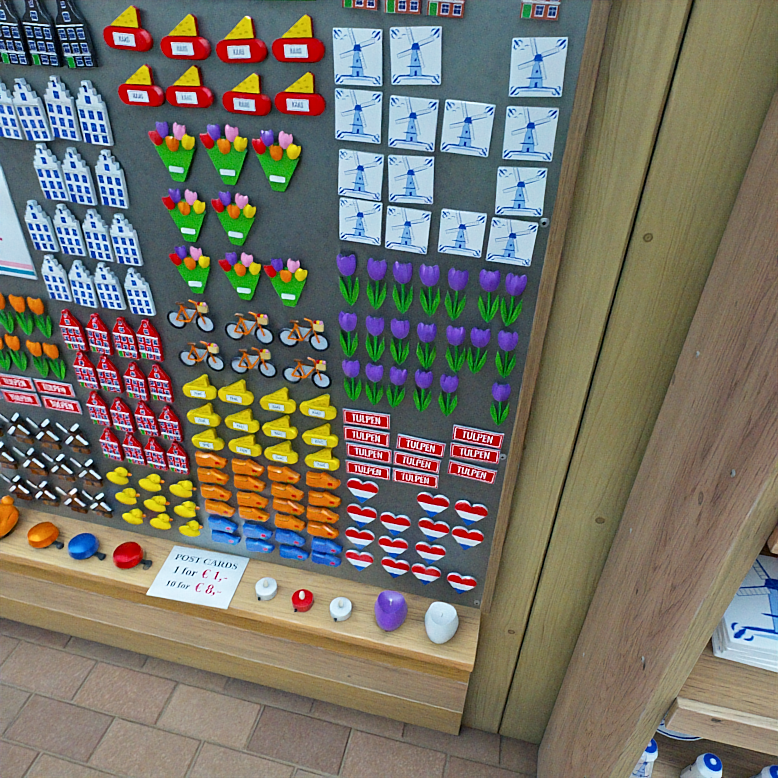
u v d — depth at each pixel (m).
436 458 0.906
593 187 0.654
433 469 0.914
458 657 1.013
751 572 0.717
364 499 0.981
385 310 0.782
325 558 1.087
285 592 1.106
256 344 0.864
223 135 0.701
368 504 0.998
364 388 0.863
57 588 1.395
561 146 0.623
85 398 1.015
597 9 0.547
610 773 0.735
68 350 0.960
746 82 0.570
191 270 0.811
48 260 0.855
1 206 0.829
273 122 0.679
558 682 1.184
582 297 0.727
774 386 0.460
